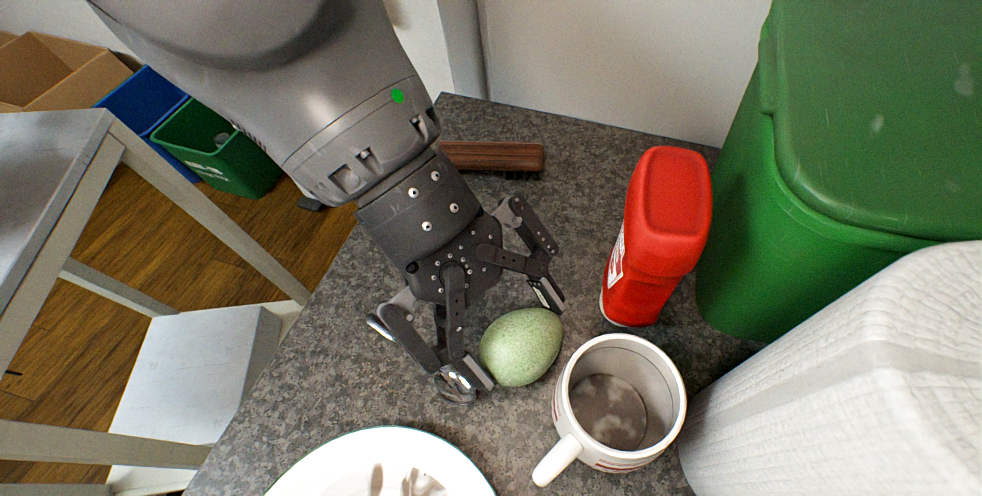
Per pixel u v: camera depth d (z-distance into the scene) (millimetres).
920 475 129
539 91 535
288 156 228
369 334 384
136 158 664
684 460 313
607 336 284
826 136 218
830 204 199
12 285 485
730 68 434
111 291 987
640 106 506
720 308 346
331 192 247
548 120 518
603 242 428
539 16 451
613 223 439
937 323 141
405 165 252
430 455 318
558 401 279
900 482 137
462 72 547
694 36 419
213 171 1498
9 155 573
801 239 234
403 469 315
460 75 553
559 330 340
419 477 312
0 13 1766
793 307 298
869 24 264
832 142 216
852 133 219
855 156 211
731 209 316
